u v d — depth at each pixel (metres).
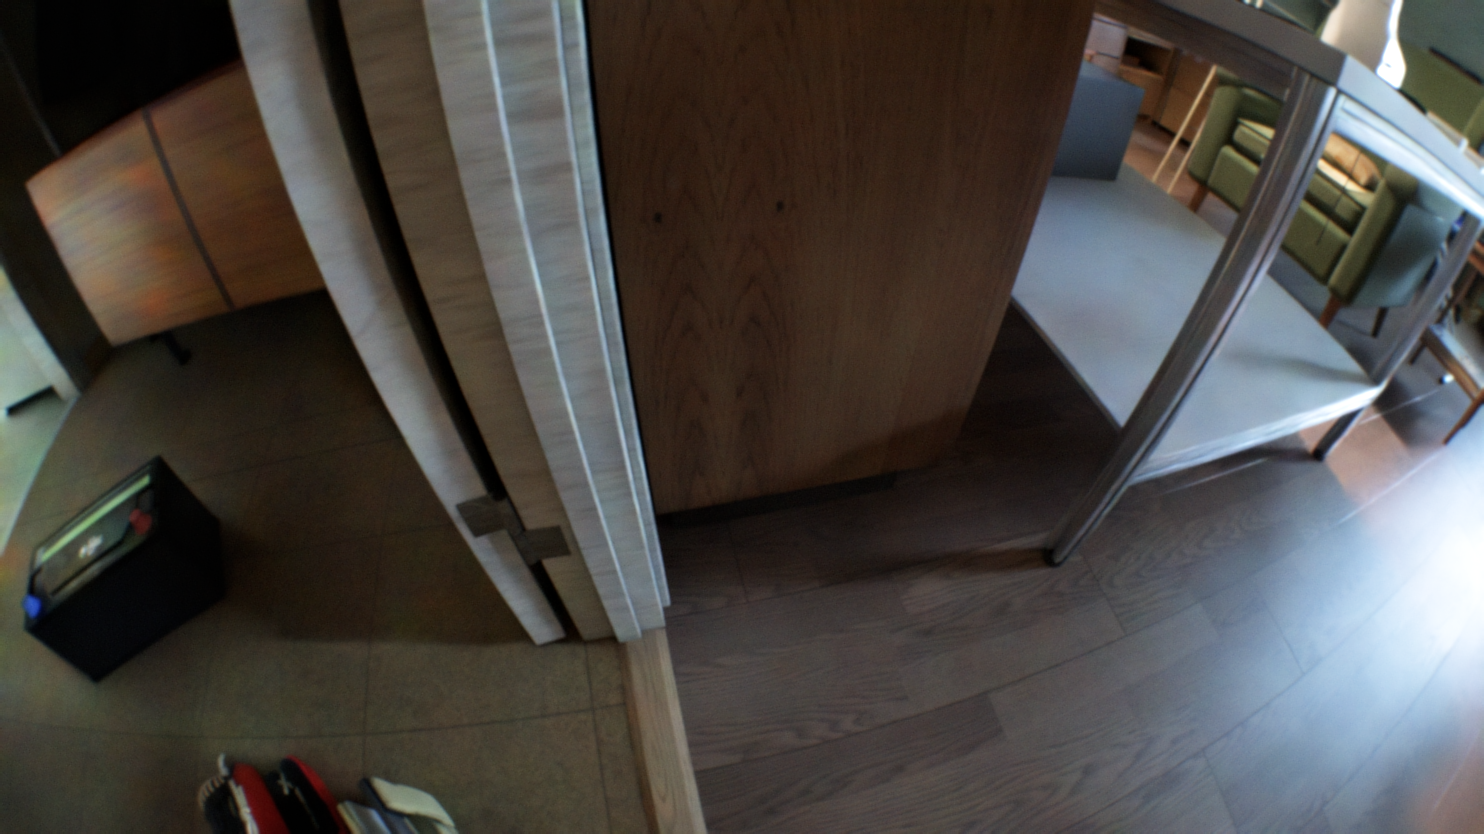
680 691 0.650
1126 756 0.585
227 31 1.463
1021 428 0.941
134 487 0.577
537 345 0.344
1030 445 0.916
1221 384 0.696
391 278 0.299
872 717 0.634
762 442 0.670
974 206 0.491
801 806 0.567
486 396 0.377
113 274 0.735
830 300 0.540
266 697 0.584
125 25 0.773
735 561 0.767
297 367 1.008
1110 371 0.695
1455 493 0.864
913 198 0.473
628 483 0.481
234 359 1.032
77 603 0.466
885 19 0.349
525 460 0.432
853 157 0.433
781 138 0.409
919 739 0.615
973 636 0.700
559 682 0.648
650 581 0.609
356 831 0.388
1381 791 0.473
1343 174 1.072
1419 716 0.533
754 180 0.431
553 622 0.640
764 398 0.618
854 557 0.775
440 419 0.385
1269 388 0.701
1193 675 0.647
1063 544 0.724
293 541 0.745
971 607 0.727
